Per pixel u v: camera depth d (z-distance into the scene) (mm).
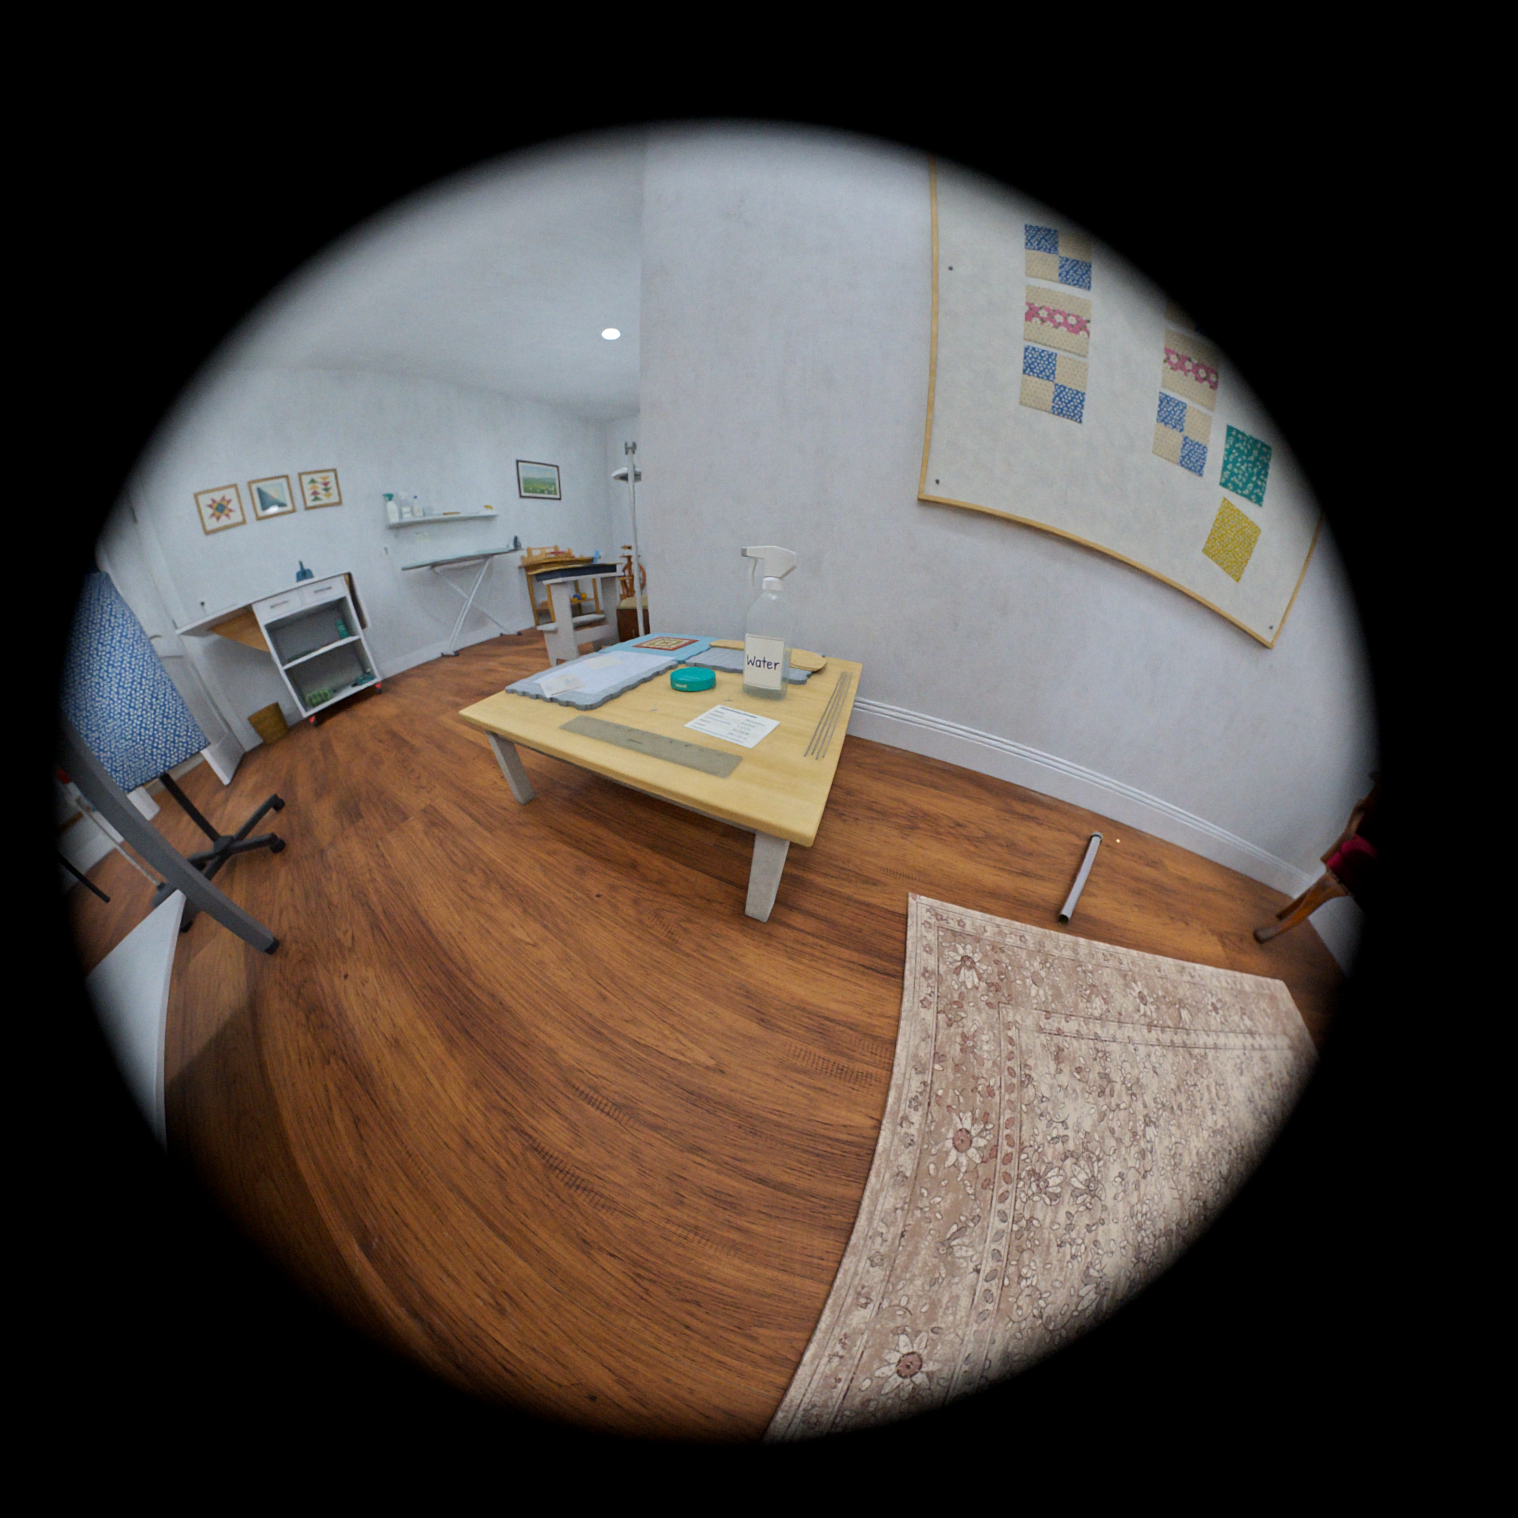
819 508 678
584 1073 293
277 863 433
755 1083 296
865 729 981
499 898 490
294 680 1209
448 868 528
